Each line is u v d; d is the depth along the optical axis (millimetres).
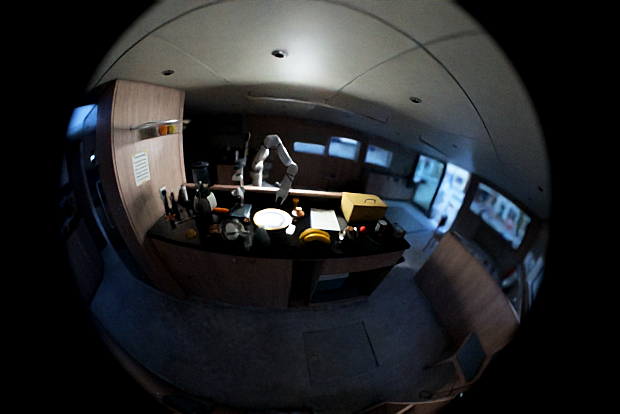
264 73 683
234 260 736
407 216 3432
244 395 286
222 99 1312
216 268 775
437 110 554
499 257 865
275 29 251
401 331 883
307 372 596
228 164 2016
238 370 498
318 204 1309
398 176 4018
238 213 990
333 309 1215
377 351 736
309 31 264
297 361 690
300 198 1258
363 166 4191
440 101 431
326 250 821
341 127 3483
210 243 699
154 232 602
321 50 391
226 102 1510
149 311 539
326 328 1015
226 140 3312
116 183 296
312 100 1370
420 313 1028
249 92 1106
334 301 1249
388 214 3382
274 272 834
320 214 1181
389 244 921
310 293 1061
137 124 364
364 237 975
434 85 332
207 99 1190
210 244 692
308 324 1045
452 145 1083
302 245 831
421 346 629
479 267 600
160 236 599
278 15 175
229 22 163
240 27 207
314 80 775
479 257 1124
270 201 1234
